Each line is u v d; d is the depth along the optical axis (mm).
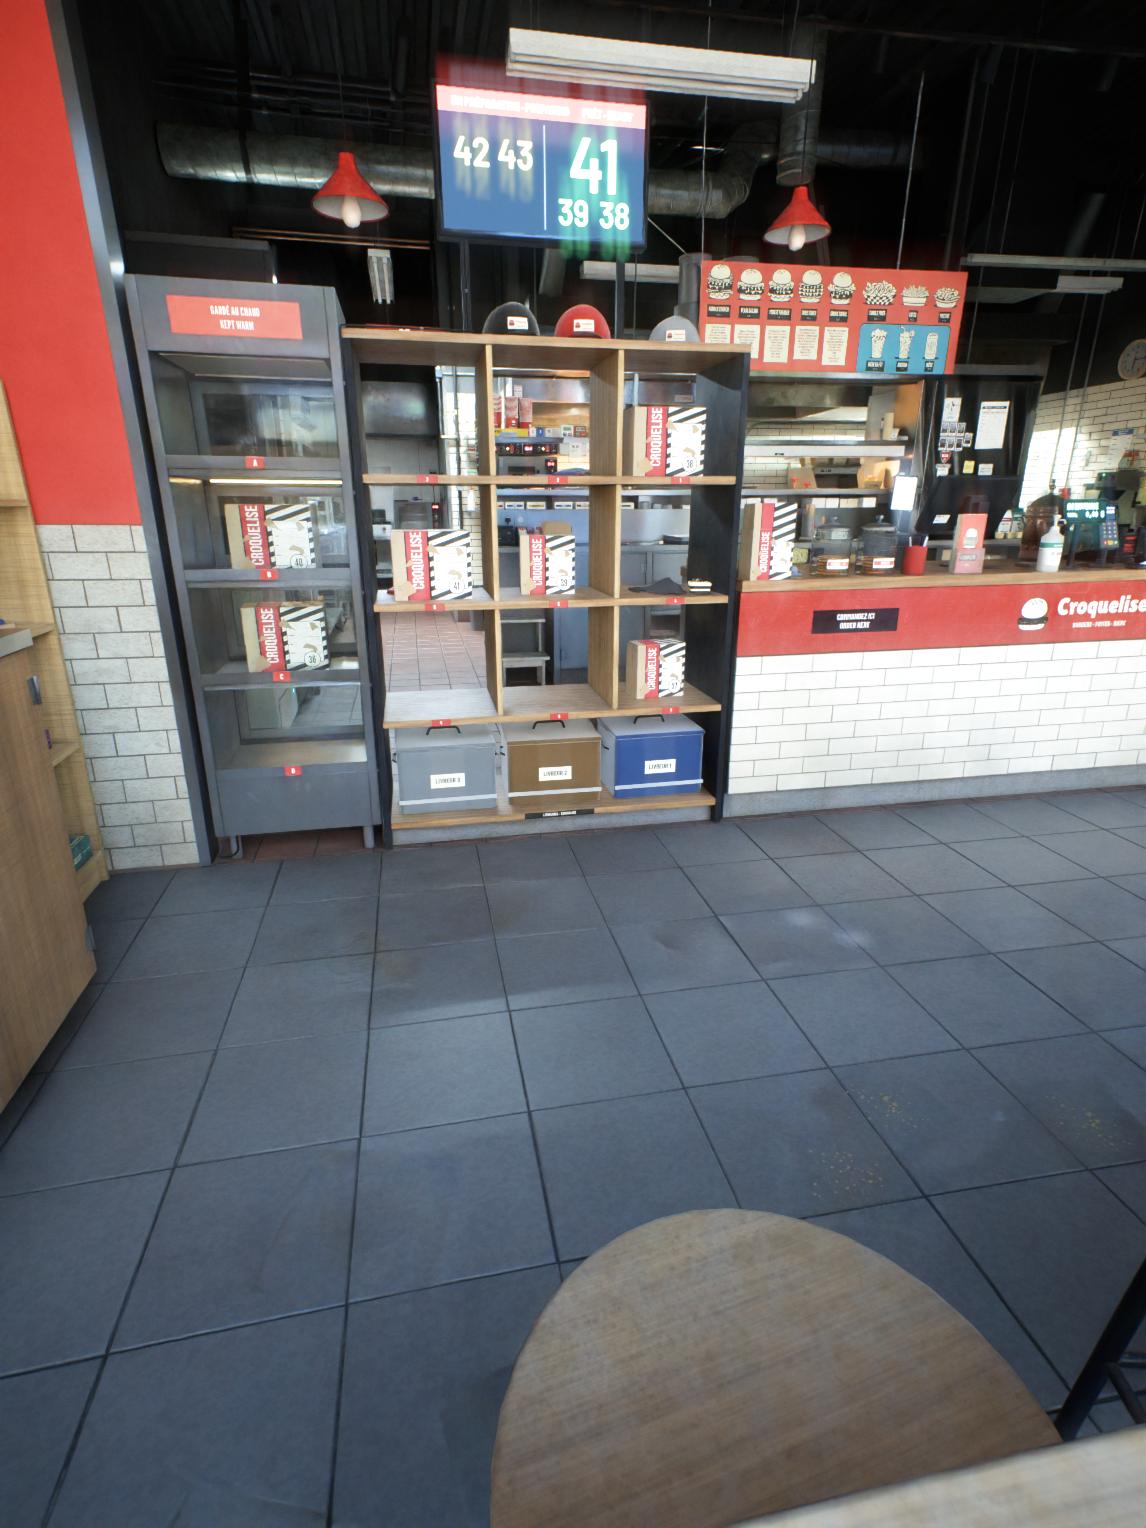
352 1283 1243
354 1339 1163
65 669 2340
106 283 2111
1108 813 3082
